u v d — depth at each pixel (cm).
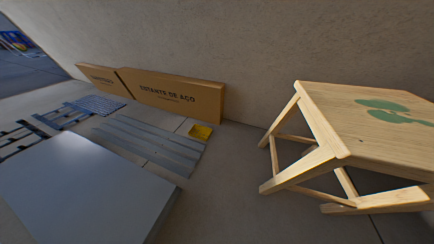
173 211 43.3
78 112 92.0
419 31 28.9
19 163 48.8
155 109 95.0
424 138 16.9
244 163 58.1
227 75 58.9
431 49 30.2
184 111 83.8
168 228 39.7
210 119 78.2
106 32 69.5
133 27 59.8
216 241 37.3
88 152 53.0
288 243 36.9
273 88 54.5
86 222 34.3
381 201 26.8
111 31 67.5
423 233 38.6
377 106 23.4
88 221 34.4
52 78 149.9
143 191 40.6
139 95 92.8
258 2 36.1
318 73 43.4
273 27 38.9
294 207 44.2
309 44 38.5
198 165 57.4
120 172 45.8
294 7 34.0
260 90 57.8
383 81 38.1
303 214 42.6
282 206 44.4
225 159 59.9
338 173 39.5
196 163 58.2
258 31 41.3
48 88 126.5
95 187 41.6
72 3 63.8
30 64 202.2
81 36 81.3
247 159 59.8
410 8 27.2
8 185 42.2
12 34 332.9
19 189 41.2
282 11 35.5
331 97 26.4
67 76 155.4
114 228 33.2
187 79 64.7
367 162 15.2
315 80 45.4
